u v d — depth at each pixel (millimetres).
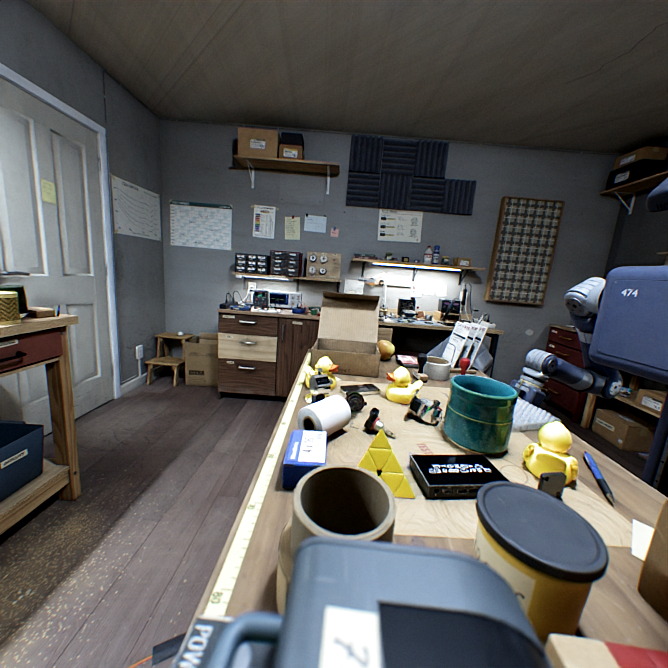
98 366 2203
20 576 1030
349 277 2901
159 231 2792
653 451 820
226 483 1548
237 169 2736
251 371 2454
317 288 2924
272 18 1526
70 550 1134
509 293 2851
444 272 2882
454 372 934
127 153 2314
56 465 1324
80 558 1106
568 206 2759
